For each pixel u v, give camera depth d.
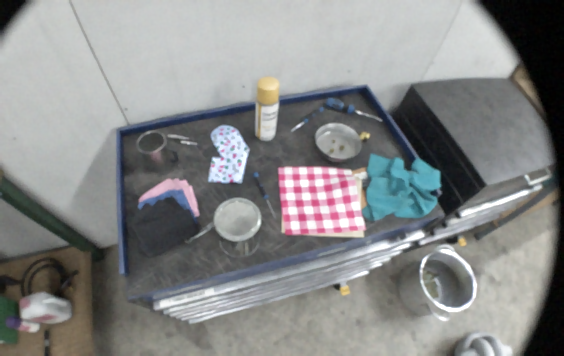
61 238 1.311
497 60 1.053
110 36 0.648
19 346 1.237
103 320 1.471
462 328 1.443
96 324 1.459
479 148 0.858
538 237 1.710
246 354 1.403
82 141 0.920
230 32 0.732
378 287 1.570
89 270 1.448
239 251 0.647
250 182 0.795
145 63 0.745
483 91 1.014
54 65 0.661
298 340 1.437
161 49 0.722
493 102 0.983
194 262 0.680
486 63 1.063
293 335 1.449
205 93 0.895
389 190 0.773
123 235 0.693
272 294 1.033
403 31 0.850
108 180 1.142
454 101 0.970
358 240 0.721
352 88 0.959
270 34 0.767
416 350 1.398
